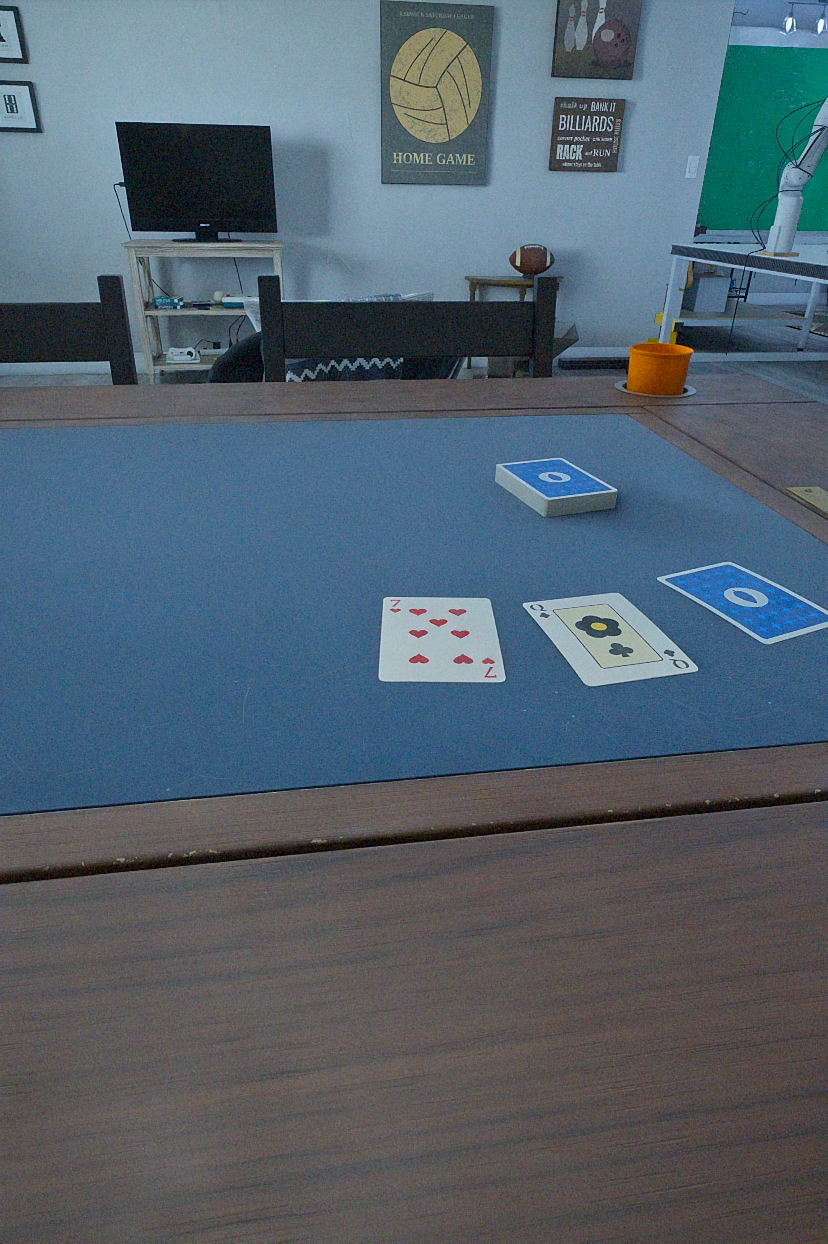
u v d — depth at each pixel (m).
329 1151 0.185
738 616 0.425
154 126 3.724
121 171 4.064
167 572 0.466
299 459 0.669
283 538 0.515
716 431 0.770
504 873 0.262
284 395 0.879
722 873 0.264
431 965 0.231
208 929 0.241
